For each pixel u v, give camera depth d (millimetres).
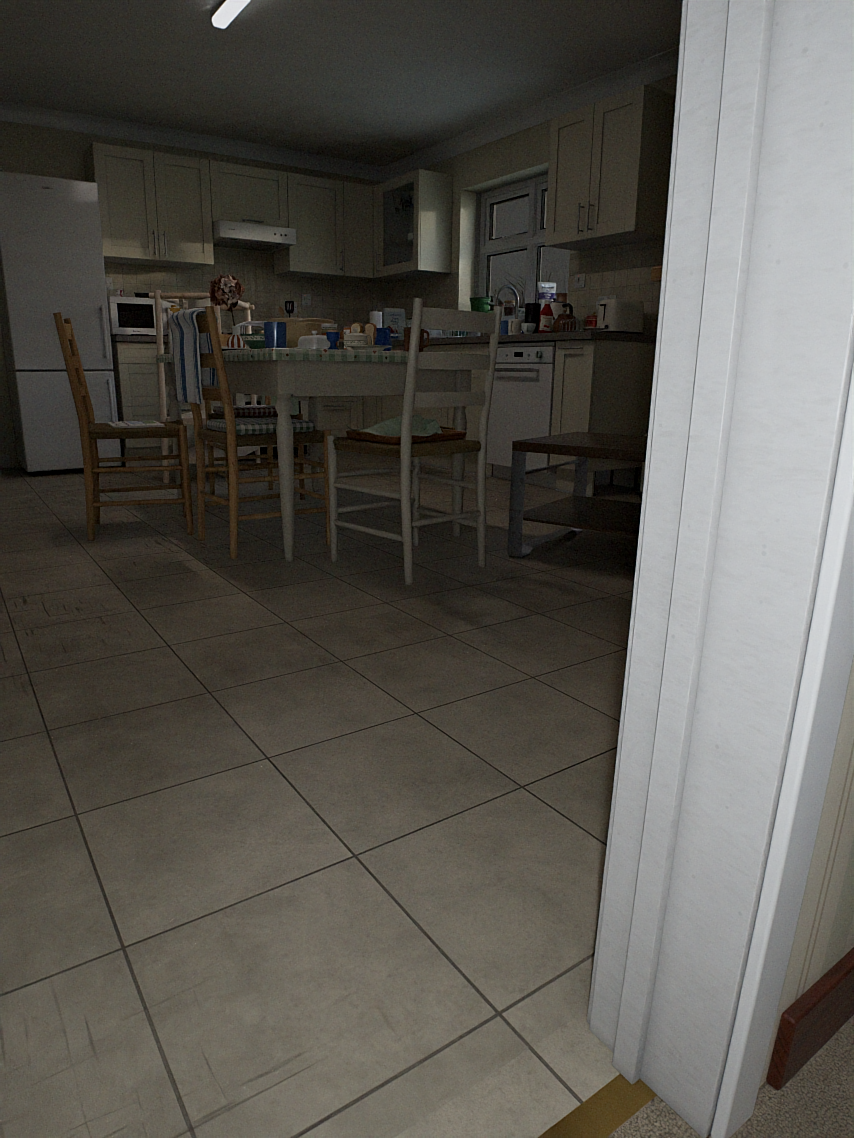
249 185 5236
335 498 2574
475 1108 676
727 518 539
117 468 2876
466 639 1897
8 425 4987
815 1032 703
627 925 690
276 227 5281
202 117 4811
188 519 3008
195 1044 737
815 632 500
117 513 3472
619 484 4546
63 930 886
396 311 5889
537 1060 726
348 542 2940
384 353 2603
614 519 2654
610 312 3962
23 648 1789
